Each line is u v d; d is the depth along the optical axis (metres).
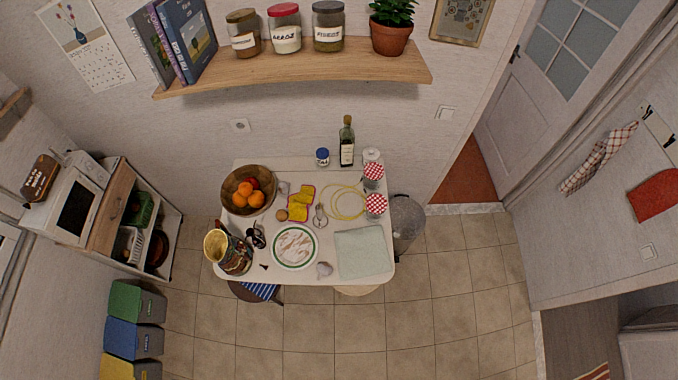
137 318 1.059
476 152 2.172
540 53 1.169
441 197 1.921
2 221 0.488
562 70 1.018
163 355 1.222
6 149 0.496
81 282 0.914
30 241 0.605
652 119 0.539
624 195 0.733
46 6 0.323
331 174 1.125
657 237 0.534
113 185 0.981
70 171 0.699
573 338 1.224
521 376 1.150
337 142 1.103
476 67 0.722
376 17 0.551
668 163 0.489
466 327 1.399
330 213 1.029
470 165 2.090
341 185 1.093
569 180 1.072
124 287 1.144
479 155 2.155
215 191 1.472
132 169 1.160
